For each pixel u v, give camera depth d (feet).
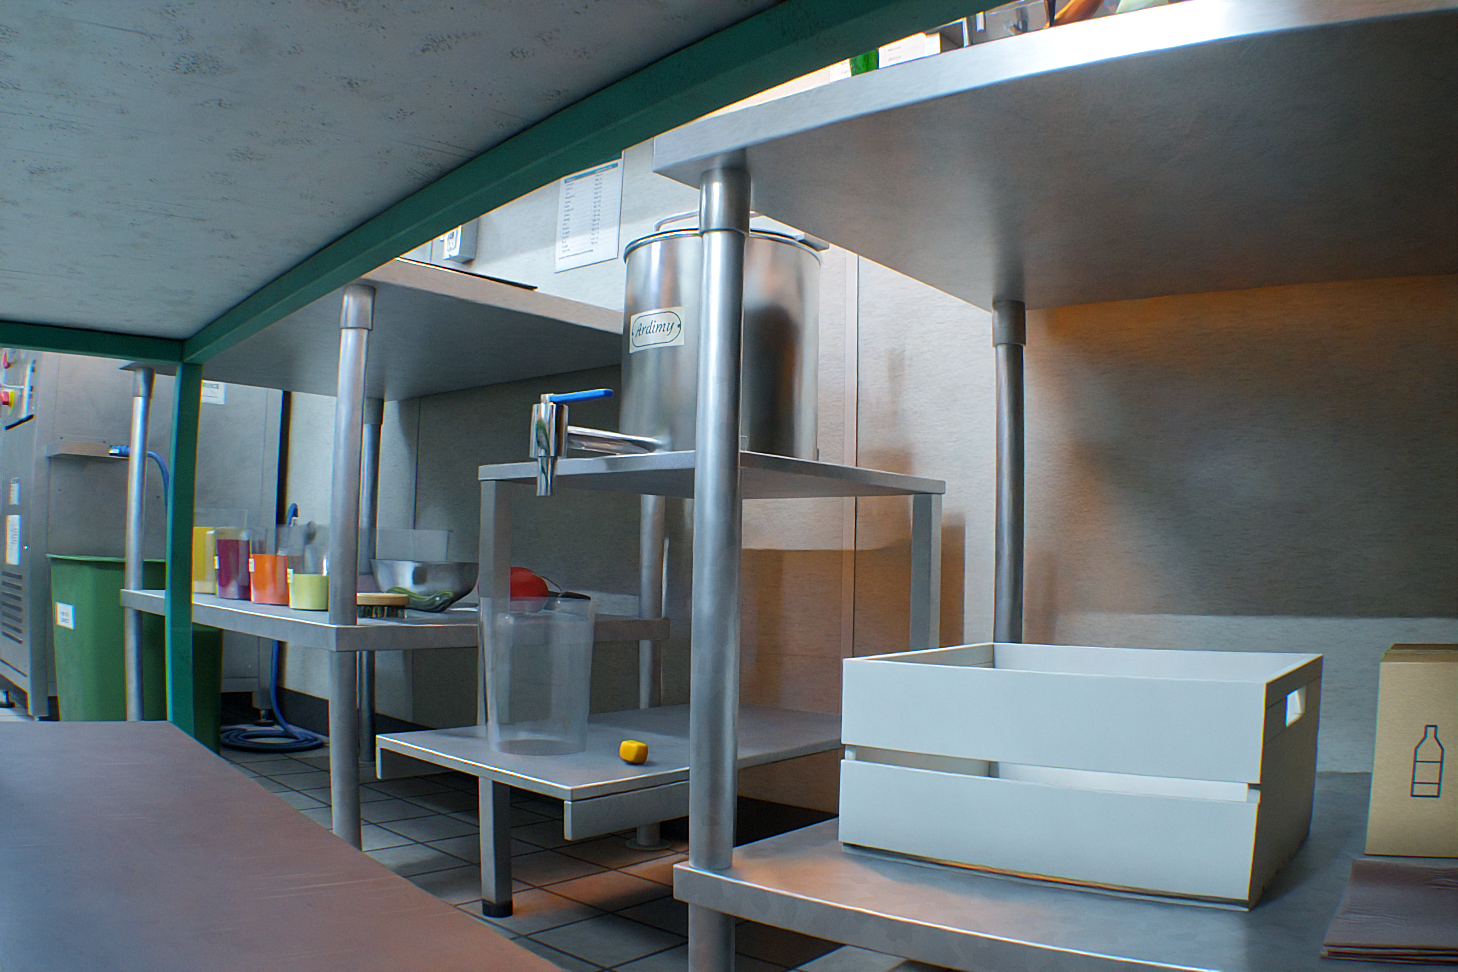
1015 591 4.684
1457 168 2.649
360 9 1.374
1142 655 3.700
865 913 2.715
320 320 5.253
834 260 5.760
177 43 1.397
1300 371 4.211
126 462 8.014
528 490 7.210
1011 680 2.987
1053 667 3.913
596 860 5.610
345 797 4.429
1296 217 3.297
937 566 4.994
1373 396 4.002
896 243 3.954
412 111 1.766
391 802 6.603
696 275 4.488
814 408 4.761
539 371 6.853
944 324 5.323
